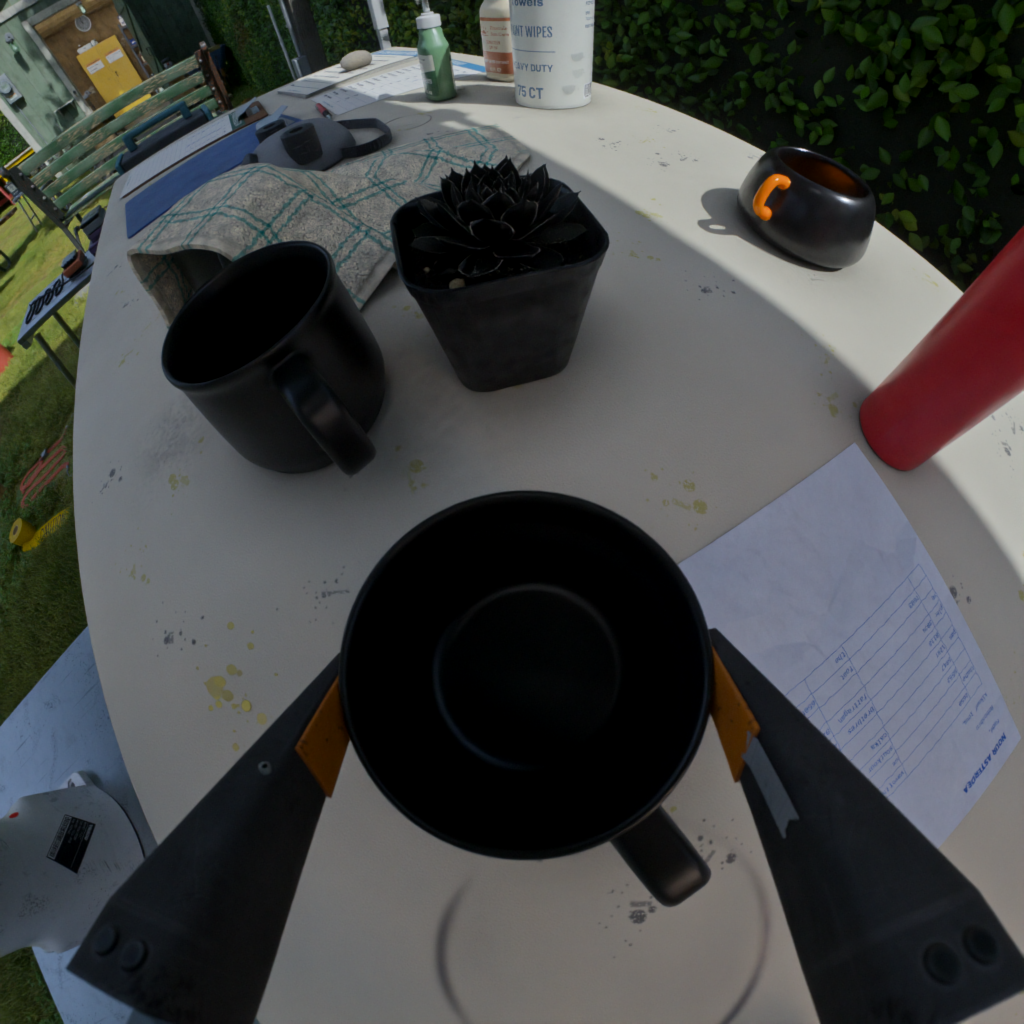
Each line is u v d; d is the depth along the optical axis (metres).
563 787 0.132
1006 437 0.192
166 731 0.164
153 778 0.154
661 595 0.107
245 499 0.208
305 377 0.139
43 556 1.001
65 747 0.291
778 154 0.227
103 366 0.274
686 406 0.211
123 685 0.173
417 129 0.380
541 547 0.148
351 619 0.100
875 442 0.190
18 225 3.316
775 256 0.258
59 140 1.059
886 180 0.432
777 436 0.202
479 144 0.338
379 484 0.205
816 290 0.244
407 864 0.141
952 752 0.131
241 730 0.165
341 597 0.186
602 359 0.224
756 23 0.393
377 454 0.212
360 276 0.243
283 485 0.210
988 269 0.099
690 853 0.080
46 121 2.686
